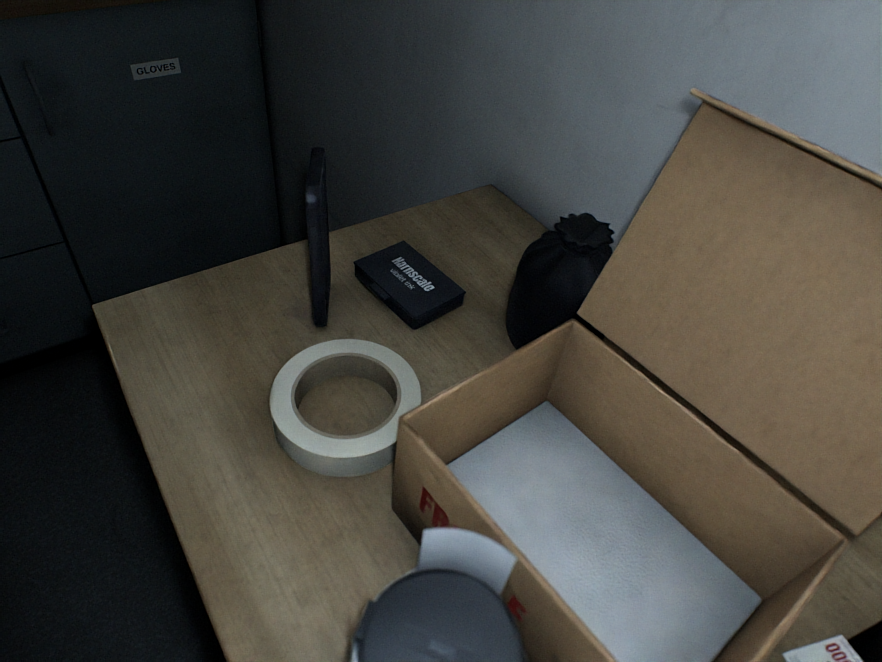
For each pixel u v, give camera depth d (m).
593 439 0.432
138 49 1.078
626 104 0.523
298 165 1.272
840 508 0.302
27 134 1.059
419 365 0.499
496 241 0.636
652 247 0.362
